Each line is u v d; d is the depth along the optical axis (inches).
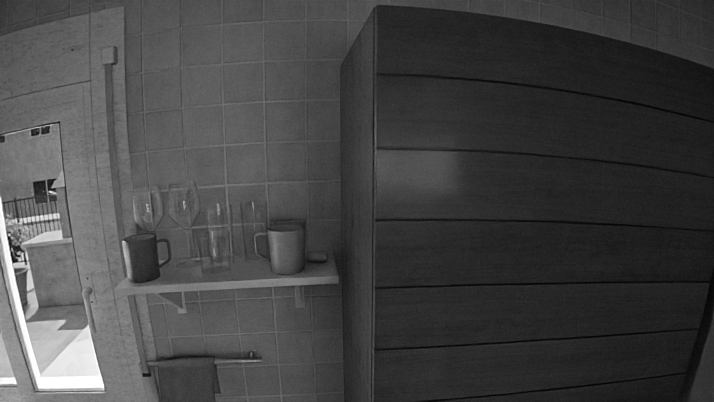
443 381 27.08
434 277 24.48
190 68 38.26
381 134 21.26
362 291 29.63
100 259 43.96
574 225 24.29
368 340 27.72
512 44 20.09
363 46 23.55
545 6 39.41
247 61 38.88
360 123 26.57
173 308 47.33
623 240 25.03
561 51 20.40
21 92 35.70
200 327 48.57
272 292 48.23
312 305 49.32
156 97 38.82
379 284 24.25
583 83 21.18
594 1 39.40
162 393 48.79
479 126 21.62
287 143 42.48
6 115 36.26
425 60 20.05
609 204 24.04
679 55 42.44
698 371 30.15
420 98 20.77
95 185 40.96
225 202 43.88
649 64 20.97
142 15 35.38
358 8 38.05
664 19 40.49
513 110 21.46
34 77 35.41
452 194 22.85
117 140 39.58
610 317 26.98
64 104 37.58
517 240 24.24
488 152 22.21
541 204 23.60
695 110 22.25
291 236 38.39
